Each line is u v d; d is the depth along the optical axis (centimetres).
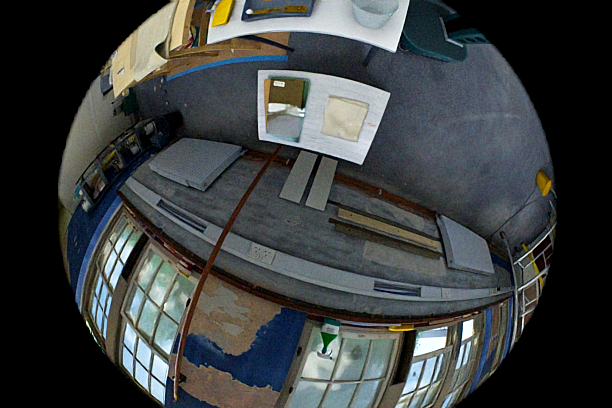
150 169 104.8
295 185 114.1
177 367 20.7
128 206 68.3
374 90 43.5
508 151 39.5
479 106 39.3
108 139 73.7
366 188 136.1
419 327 69.5
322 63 68.5
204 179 94.5
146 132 110.9
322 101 53.7
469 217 116.3
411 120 80.2
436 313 64.6
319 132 65.9
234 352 43.3
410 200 135.2
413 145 94.0
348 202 118.8
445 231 107.4
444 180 102.8
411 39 25.6
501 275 84.7
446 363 38.3
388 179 126.6
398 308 69.0
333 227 101.1
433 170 101.4
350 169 131.8
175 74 72.5
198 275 75.6
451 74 37.2
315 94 51.8
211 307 55.6
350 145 66.6
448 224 112.0
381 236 102.7
